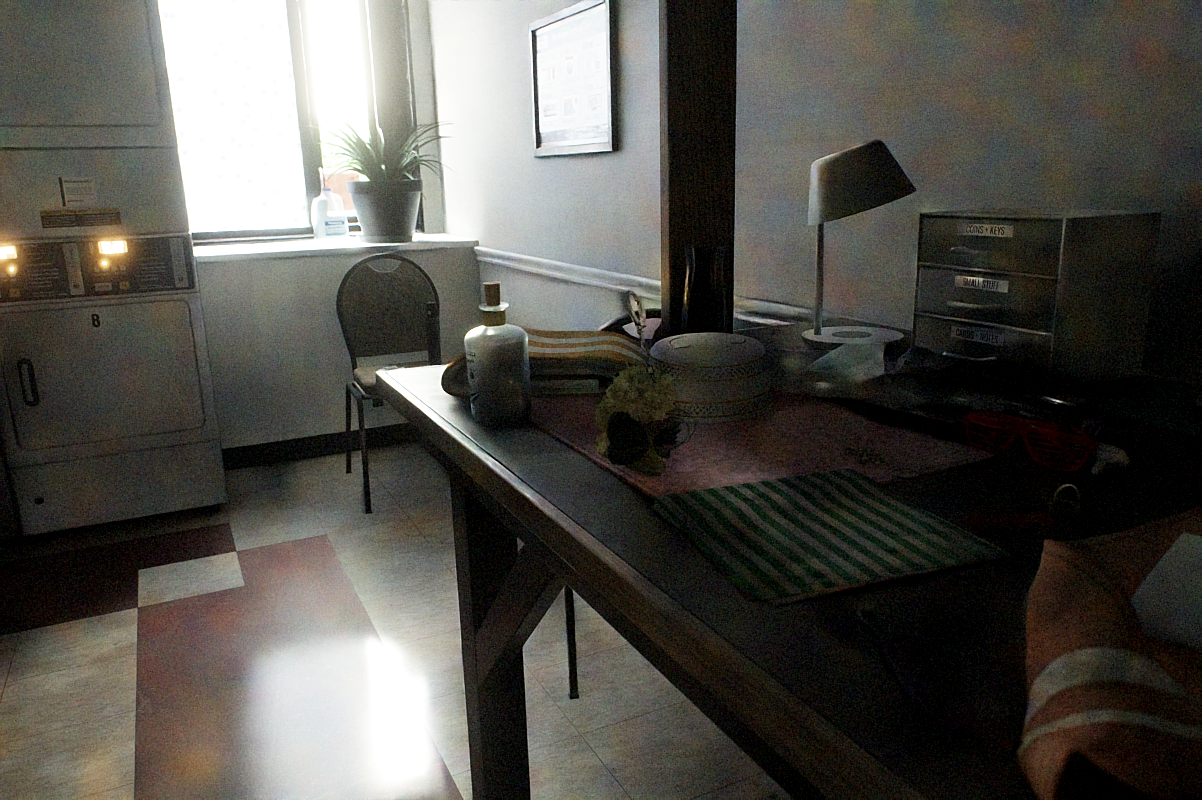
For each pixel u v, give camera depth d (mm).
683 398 1182
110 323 3135
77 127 2973
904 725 539
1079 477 954
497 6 3653
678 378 1184
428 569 2925
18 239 2994
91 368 3139
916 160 1785
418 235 4666
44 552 3138
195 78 4264
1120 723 477
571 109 3135
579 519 873
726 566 751
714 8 1483
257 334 3916
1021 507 875
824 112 2004
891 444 1069
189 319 3251
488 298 1167
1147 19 1347
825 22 1963
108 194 3053
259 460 4031
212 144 4356
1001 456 1028
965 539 792
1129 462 955
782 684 586
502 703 1610
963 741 522
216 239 4397
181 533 3278
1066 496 900
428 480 3784
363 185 4072
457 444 1149
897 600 694
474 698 1612
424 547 3100
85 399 3151
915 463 999
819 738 531
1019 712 549
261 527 3316
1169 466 981
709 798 1825
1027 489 922
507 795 1658
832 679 589
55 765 1982
